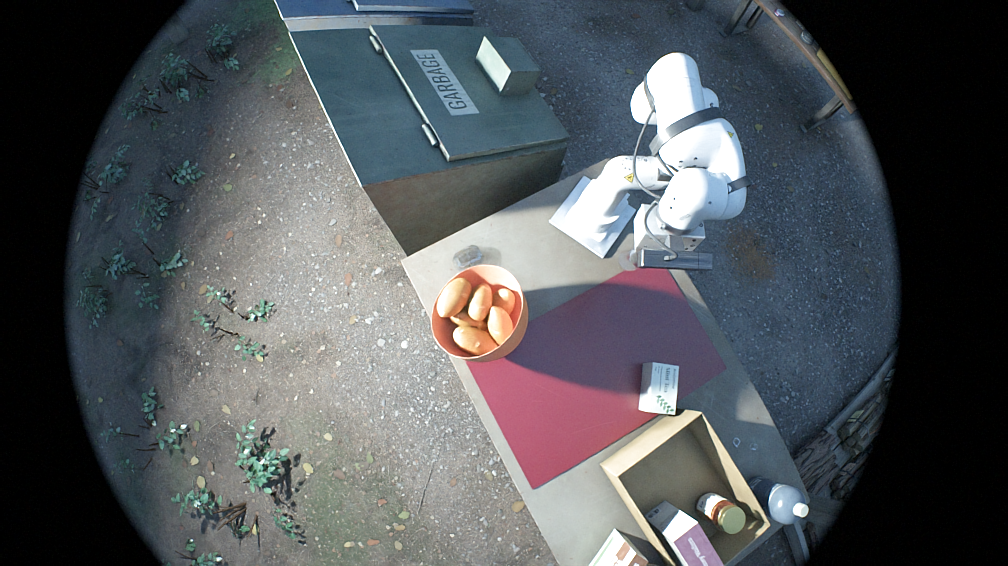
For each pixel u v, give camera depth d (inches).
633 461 33.10
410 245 51.55
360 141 35.95
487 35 50.43
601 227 40.59
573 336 40.25
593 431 38.08
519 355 39.85
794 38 75.64
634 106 26.39
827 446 65.63
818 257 81.44
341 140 35.18
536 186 54.69
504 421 38.38
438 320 37.68
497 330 35.69
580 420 38.33
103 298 77.25
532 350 39.95
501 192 50.56
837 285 79.89
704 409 38.51
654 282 41.51
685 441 37.63
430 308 41.16
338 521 70.04
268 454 68.08
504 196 52.27
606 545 35.06
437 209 45.79
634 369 39.43
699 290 79.75
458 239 42.92
